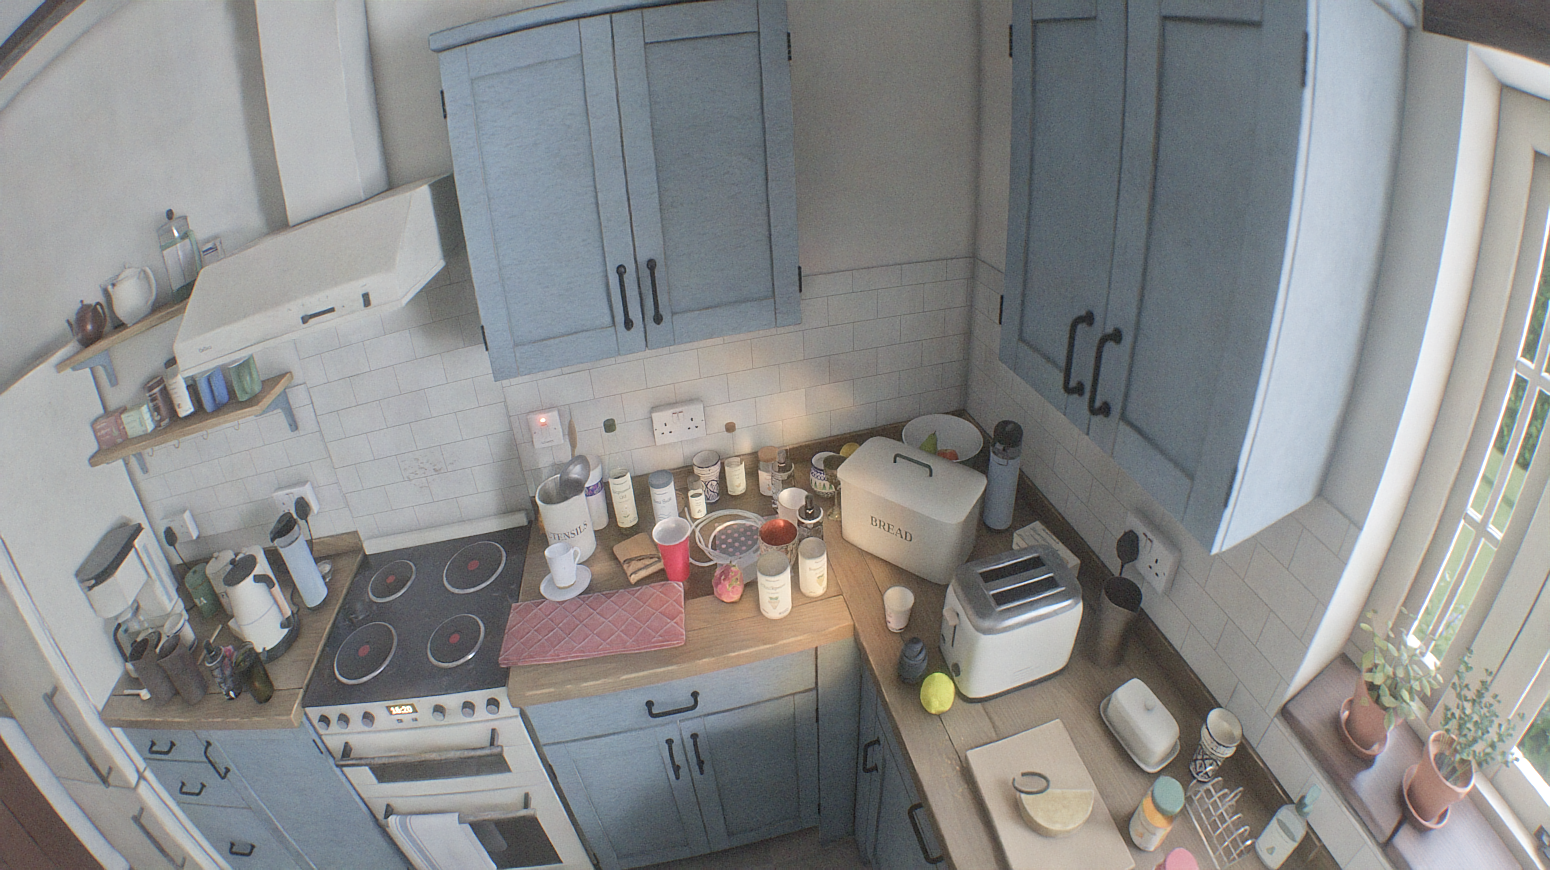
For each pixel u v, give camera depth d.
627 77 1.025
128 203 0.967
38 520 0.789
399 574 1.482
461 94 0.952
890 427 1.854
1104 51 0.662
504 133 1.013
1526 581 0.398
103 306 0.968
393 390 1.434
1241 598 0.851
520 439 1.589
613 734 1.324
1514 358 0.432
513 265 1.119
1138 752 0.906
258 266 0.892
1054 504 1.459
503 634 1.316
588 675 1.207
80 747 0.807
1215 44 0.489
